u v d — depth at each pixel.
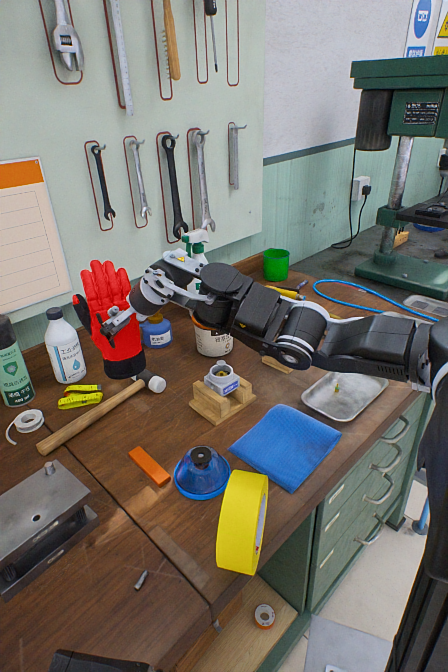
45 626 0.564
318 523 0.980
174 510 0.702
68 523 0.664
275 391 0.954
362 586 1.415
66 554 0.645
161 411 0.909
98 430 0.867
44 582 0.612
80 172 0.940
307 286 1.417
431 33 1.849
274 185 1.471
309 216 1.686
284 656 1.111
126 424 0.879
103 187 0.966
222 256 1.409
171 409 0.914
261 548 0.642
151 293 0.660
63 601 0.589
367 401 0.886
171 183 1.090
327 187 1.704
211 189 1.225
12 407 0.938
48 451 0.806
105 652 0.536
